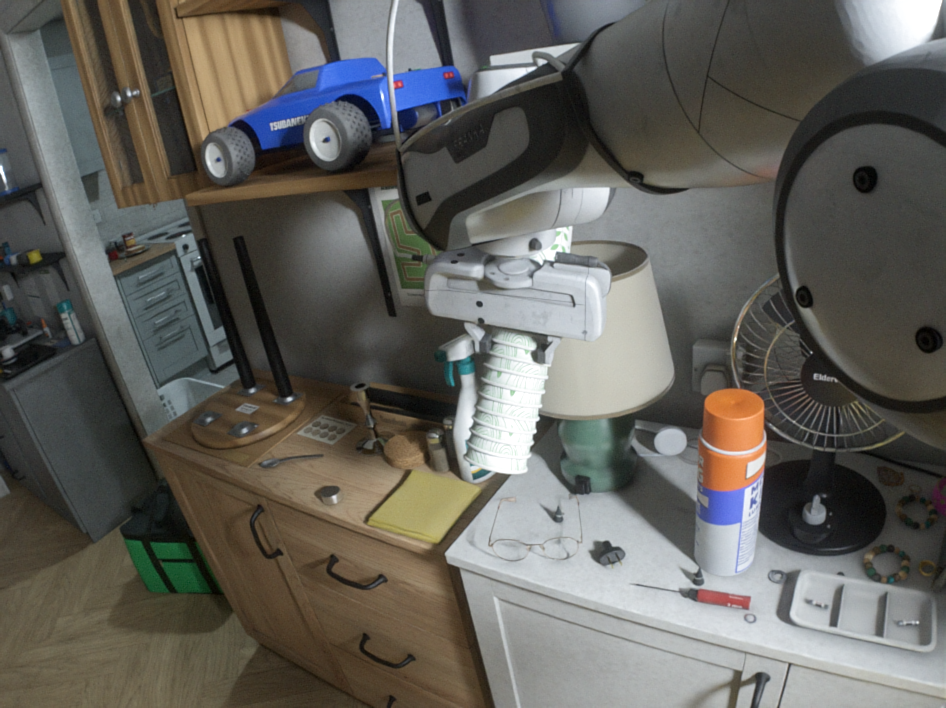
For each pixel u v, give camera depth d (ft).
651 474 3.276
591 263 2.016
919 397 0.424
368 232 4.232
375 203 4.154
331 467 4.091
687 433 3.546
